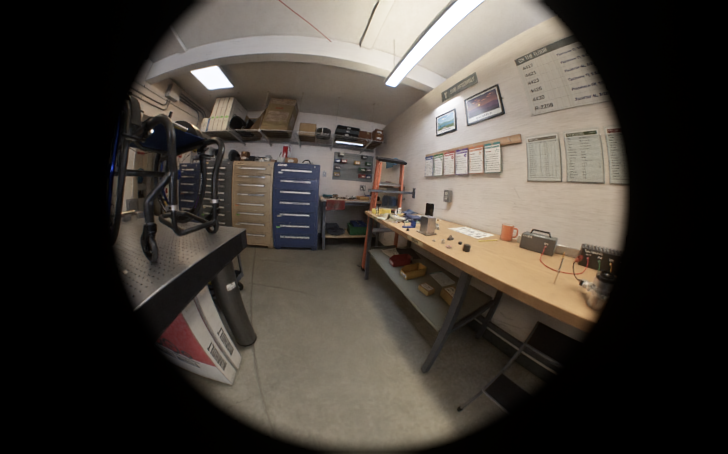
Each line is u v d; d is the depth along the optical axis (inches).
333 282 62.58
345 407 12.30
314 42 42.80
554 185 18.91
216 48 28.14
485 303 27.24
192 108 58.20
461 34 35.23
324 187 122.39
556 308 5.44
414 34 41.05
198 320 10.81
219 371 8.62
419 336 33.58
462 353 24.18
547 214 20.36
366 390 16.95
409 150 81.12
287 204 87.90
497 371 14.46
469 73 38.77
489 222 36.33
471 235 33.07
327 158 121.53
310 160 117.38
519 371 11.04
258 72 57.30
